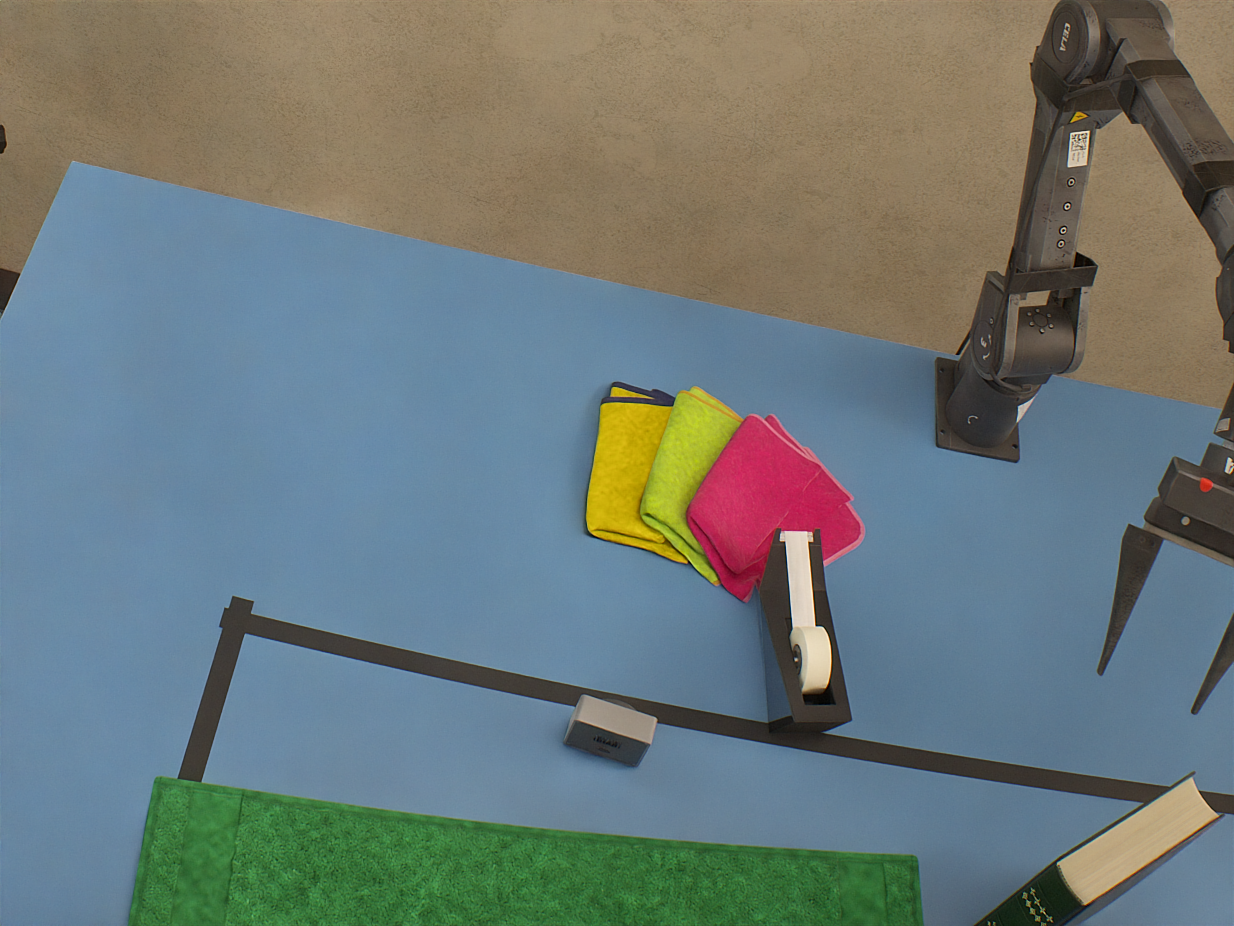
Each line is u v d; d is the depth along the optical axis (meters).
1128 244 1.897
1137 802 1.199
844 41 1.789
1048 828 1.181
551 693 1.236
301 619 1.260
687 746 1.213
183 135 2.138
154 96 2.099
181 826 1.128
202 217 1.532
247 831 1.131
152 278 1.477
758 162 1.943
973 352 1.378
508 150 2.023
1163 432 1.461
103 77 2.096
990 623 1.308
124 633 1.235
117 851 1.114
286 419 1.388
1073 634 1.305
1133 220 1.869
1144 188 1.831
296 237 1.527
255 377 1.415
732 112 1.898
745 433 1.384
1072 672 1.279
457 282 1.510
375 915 1.097
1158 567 1.357
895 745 1.225
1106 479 1.419
